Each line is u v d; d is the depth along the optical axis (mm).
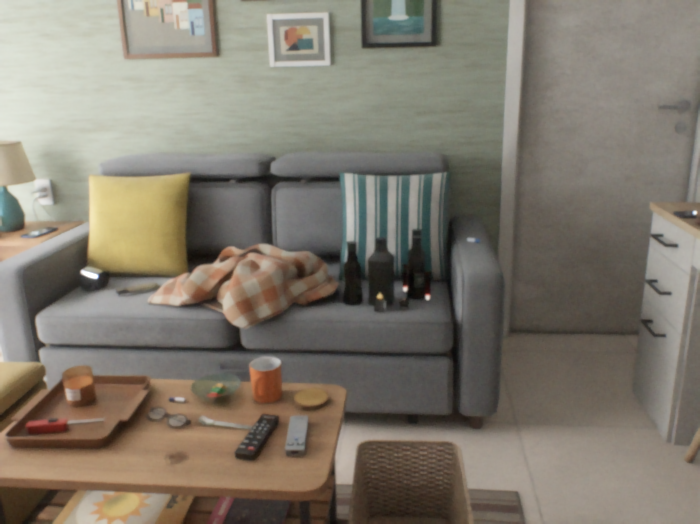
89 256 2501
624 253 2842
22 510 1743
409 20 2585
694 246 1901
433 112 2690
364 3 2574
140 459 1370
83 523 1520
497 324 2035
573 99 2670
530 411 2320
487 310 2018
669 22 2548
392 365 2097
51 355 2219
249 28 2663
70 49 2763
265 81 2721
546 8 2577
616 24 2569
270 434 1453
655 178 2732
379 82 2675
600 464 2004
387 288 2122
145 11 2678
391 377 2110
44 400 1585
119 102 2811
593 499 1843
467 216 2741
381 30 2607
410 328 2049
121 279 2495
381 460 1731
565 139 2722
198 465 1344
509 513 1781
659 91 2628
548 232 2848
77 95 2821
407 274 2198
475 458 2048
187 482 1289
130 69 2763
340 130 2751
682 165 2705
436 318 2062
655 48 2581
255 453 1367
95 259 2486
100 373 2218
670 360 2074
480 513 1784
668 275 2097
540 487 1901
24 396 1783
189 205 2584
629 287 2886
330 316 2096
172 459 1366
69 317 2168
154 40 2710
